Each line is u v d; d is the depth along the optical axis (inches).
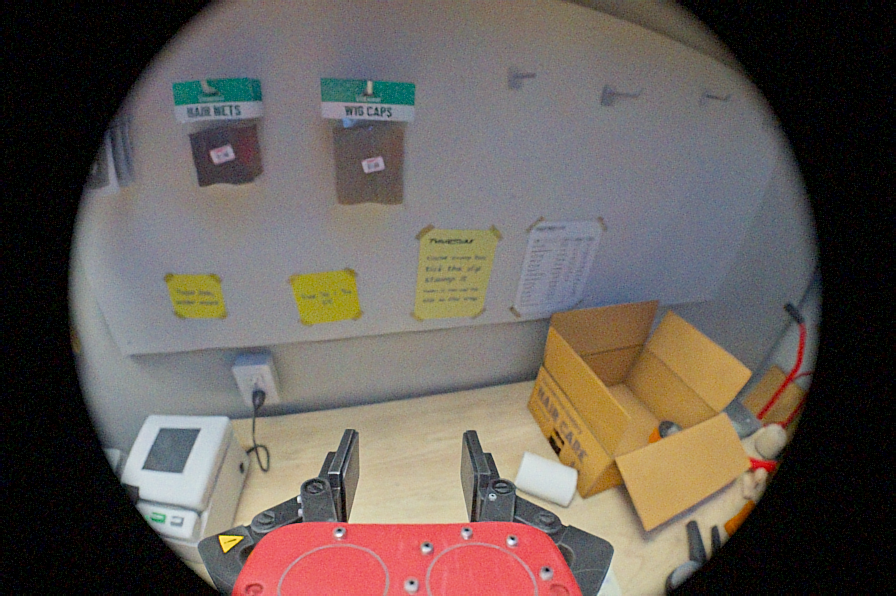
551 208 23.98
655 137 22.84
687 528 21.35
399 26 15.65
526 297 28.09
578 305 30.42
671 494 19.57
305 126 17.16
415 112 18.24
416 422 29.45
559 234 25.37
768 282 39.86
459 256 24.14
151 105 14.23
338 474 5.25
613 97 20.36
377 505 22.87
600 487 23.70
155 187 16.48
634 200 25.51
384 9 15.03
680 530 21.79
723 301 38.61
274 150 17.38
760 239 34.16
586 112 20.62
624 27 18.01
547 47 17.87
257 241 19.84
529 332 31.75
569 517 22.98
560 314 26.97
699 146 24.21
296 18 14.25
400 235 22.12
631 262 29.21
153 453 17.96
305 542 3.57
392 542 3.69
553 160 21.95
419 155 19.62
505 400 32.49
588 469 23.45
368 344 27.45
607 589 18.46
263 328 23.25
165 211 17.32
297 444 26.35
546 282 27.75
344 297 23.55
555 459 27.23
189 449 18.77
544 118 20.22
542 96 19.42
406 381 31.08
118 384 23.10
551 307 29.55
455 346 30.21
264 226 19.47
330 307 23.70
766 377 53.30
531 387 34.25
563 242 25.90
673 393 29.15
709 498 23.96
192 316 21.19
